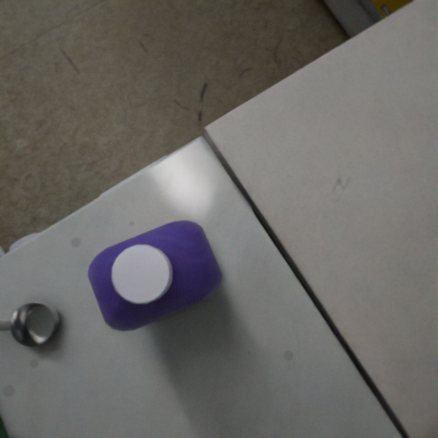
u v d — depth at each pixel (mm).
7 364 499
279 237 653
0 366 499
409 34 703
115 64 1651
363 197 663
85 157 1597
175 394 496
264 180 666
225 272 516
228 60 1656
